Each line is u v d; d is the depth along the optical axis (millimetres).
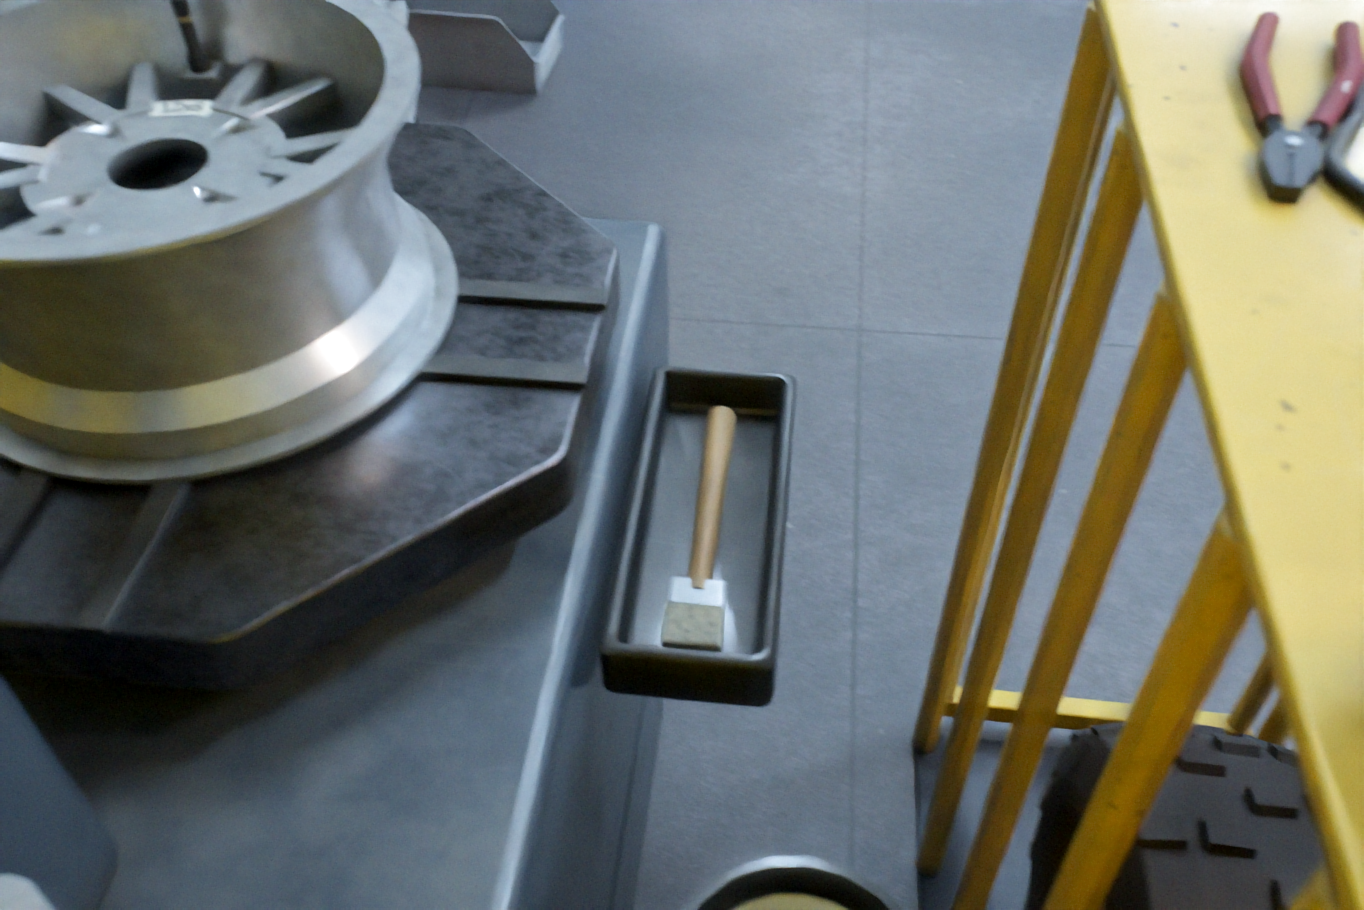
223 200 730
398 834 668
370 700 729
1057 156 838
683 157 2272
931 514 1629
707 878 1278
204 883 652
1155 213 597
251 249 660
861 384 1815
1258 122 638
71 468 725
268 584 672
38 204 730
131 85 825
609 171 2244
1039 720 799
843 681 1446
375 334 765
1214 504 1631
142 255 632
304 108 819
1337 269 557
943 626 1214
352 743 709
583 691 799
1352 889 356
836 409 1778
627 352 953
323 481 727
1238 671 1446
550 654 750
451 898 642
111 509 715
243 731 717
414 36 2410
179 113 801
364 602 698
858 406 1782
